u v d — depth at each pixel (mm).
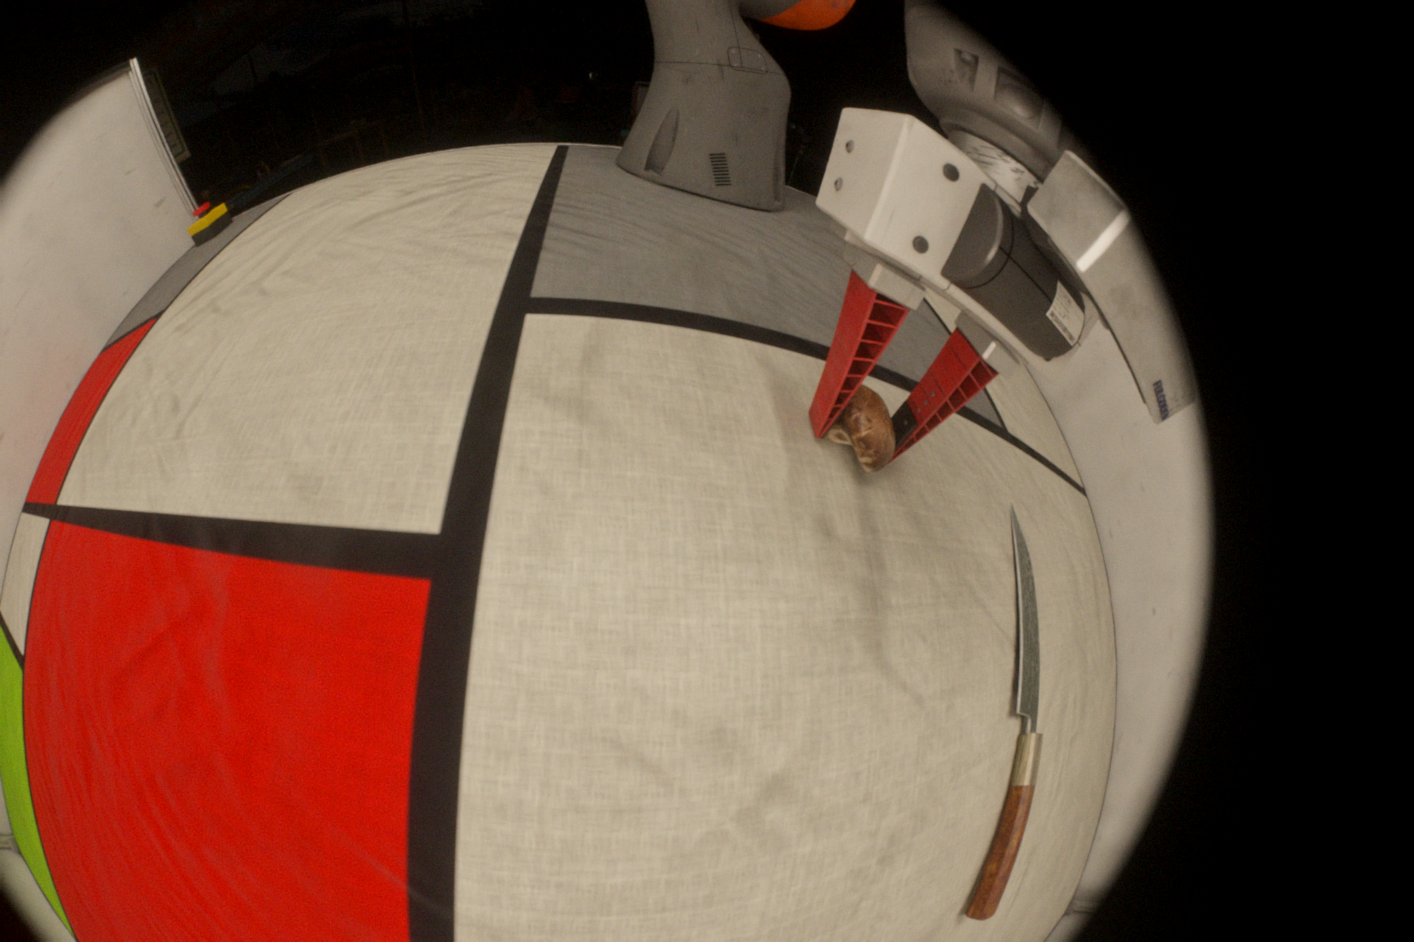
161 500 150
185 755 101
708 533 143
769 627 129
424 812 105
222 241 338
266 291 228
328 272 227
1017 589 129
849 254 88
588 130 3558
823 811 100
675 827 103
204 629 125
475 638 128
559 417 163
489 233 236
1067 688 90
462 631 129
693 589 135
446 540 142
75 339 201
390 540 142
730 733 115
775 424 165
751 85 153
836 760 108
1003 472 166
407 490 150
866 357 110
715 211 276
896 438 141
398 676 123
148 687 110
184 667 117
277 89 3066
